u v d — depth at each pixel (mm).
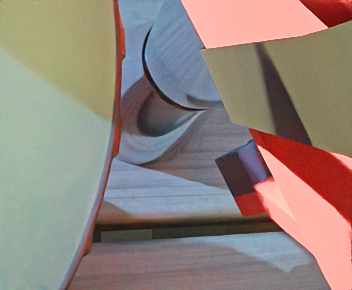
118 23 86
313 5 82
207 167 250
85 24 84
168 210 242
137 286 233
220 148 253
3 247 76
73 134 81
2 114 78
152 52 196
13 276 76
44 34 82
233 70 123
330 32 78
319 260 139
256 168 174
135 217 238
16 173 78
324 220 129
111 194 235
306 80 89
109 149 82
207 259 243
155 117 215
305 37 82
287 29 113
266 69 103
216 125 254
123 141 229
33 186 78
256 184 173
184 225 265
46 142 80
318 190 126
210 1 129
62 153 80
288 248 255
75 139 81
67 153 80
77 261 79
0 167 77
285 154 131
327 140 91
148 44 201
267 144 135
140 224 247
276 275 252
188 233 711
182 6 163
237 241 249
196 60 169
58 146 80
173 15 171
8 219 77
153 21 215
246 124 132
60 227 79
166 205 242
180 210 244
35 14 82
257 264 250
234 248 247
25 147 79
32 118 80
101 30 84
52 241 78
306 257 257
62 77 82
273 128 115
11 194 77
